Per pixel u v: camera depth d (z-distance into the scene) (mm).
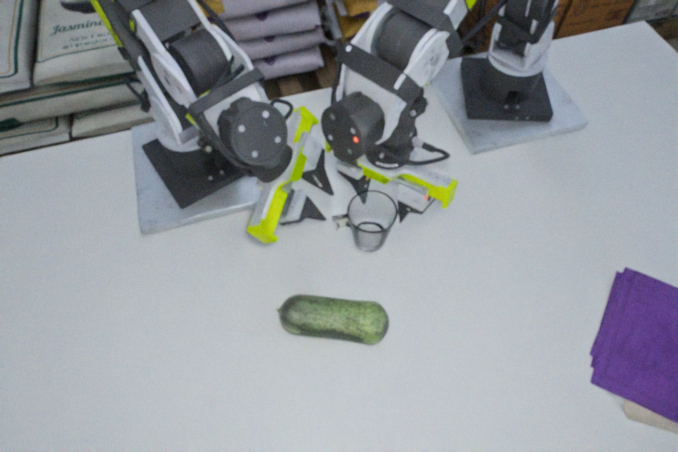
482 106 781
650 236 684
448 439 545
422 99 494
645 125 798
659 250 672
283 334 613
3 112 1602
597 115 811
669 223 695
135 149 759
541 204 716
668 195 722
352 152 479
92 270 665
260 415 561
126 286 651
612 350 589
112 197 731
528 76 733
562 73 868
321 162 601
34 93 1605
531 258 667
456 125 791
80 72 1534
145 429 554
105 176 753
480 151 762
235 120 430
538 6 601
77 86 1625
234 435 550
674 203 714
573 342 603
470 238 686
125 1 433
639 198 719
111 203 725
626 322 604
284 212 551
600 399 566
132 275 660
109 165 765
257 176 546
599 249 674
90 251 681
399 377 583
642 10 2070
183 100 462
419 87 458
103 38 1541
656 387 561
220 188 715
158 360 597
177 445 545
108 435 551
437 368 588
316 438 547
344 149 486
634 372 570
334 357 596
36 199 731
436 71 470
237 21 1719
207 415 562
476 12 2037
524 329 613
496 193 727
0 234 698
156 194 712
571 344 602
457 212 710
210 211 694
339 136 480
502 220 701
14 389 580
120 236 694
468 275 655
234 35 1741
